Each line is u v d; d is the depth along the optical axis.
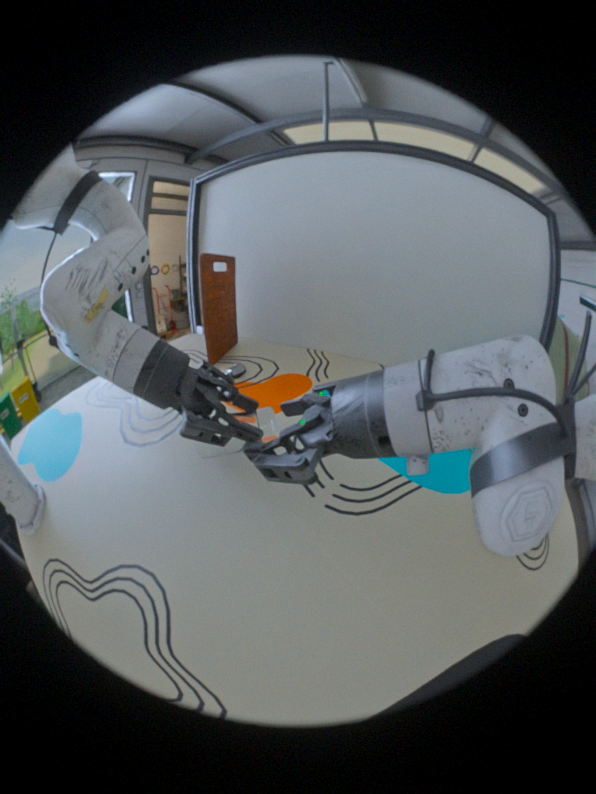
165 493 0.237
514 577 0.080
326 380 0.548
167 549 0.168
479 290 0.414
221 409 0.231
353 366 0.638
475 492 0.093
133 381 0.176
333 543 0.202
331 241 0.541
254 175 0.482
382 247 0.491
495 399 0.086
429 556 0.169
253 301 0.752
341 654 0.078
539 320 0.323
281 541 0.204
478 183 0.216
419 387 0.121
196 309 0.852
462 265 0.406
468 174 0.214
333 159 0.374
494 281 0.372
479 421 0.094
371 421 0.140
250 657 0.073
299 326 0.728
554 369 0.470
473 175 0.206
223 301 0.598
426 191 0.332
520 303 0.348
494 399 0.086
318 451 0.170
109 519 0.172
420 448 0.126
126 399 0.421
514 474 0.063
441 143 0.620
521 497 0.055
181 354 0.214
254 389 0.493
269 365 0.613
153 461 0.281
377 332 0.626
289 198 0.504
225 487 0.264
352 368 0.624
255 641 0.093
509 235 0.261
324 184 0.441
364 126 0.814
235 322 0.726
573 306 0.815
